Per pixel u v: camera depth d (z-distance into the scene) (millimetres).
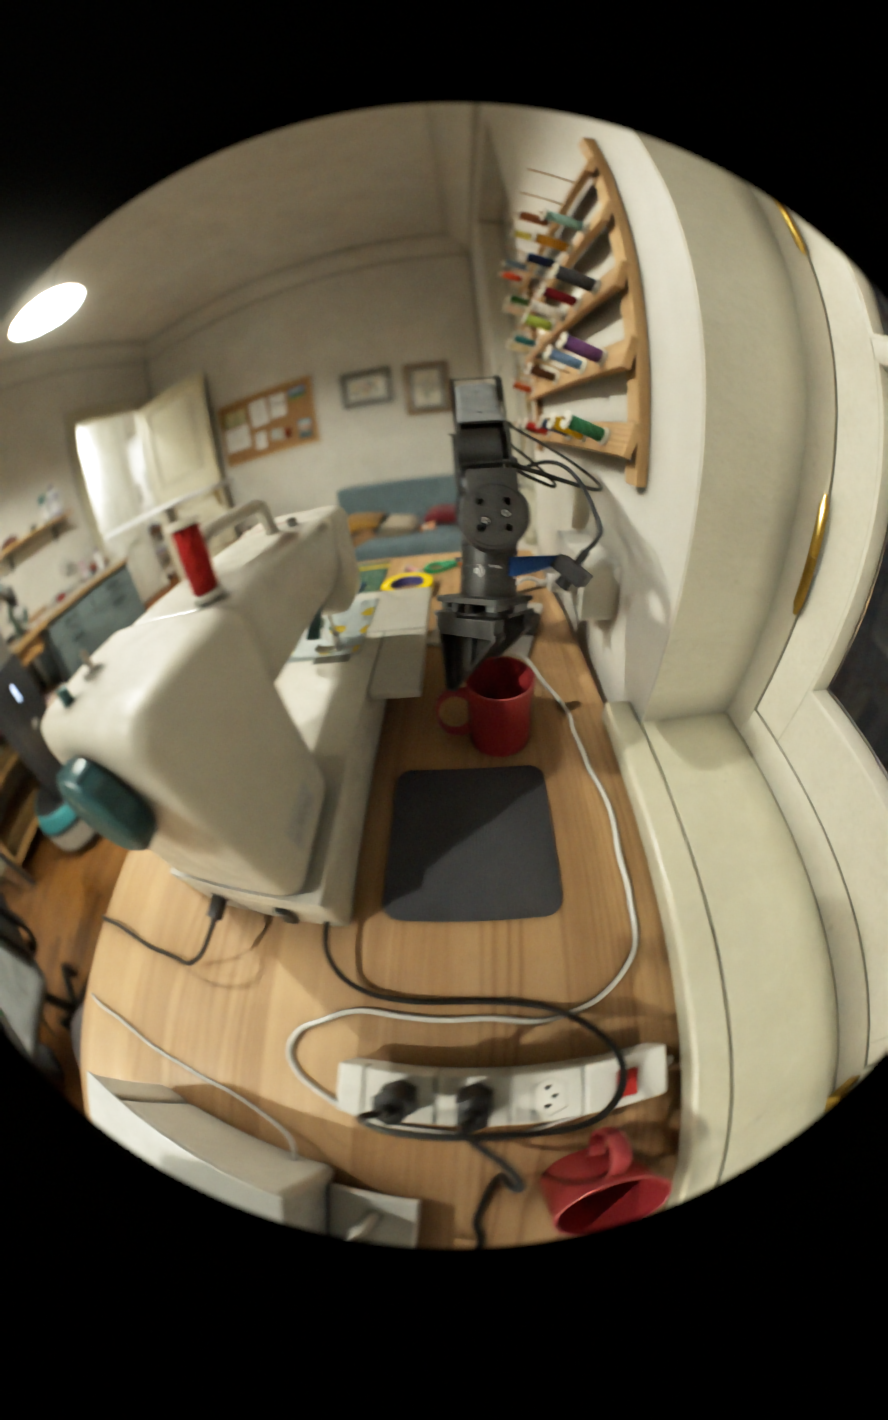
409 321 1798
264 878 197
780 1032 88
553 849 331
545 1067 149
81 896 756
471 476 266
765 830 258
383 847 353
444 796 396
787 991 119
